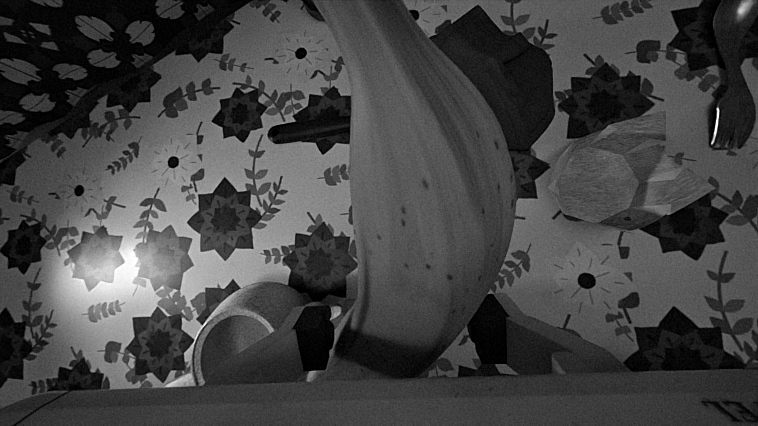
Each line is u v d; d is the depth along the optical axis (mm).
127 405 58
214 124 364
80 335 360
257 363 80
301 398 54
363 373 97
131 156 377
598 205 289
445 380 54
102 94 533
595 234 288
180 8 359
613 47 303
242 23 373
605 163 293
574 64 307
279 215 338
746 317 263
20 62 331
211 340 296
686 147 284
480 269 56
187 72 377
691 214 277
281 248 334
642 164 278
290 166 343
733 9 286
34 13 289
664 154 260
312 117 345
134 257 361
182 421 52
